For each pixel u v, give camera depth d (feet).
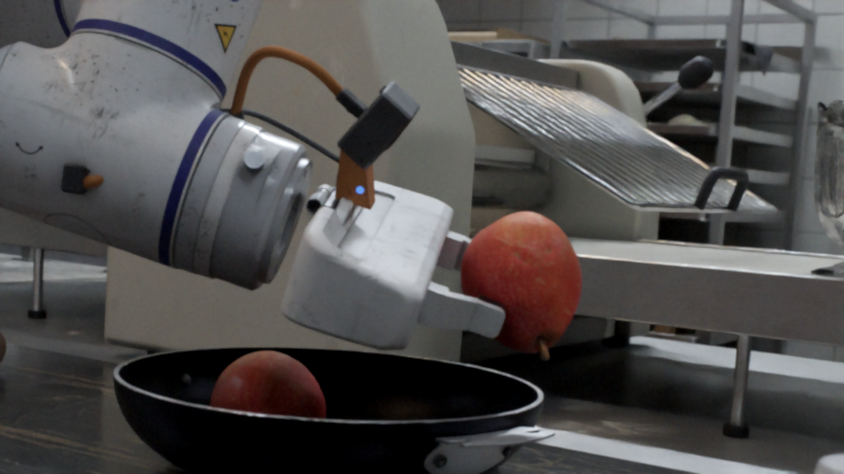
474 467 2.397
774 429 3.544
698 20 11.498
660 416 3.639
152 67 2.374
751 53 9.865
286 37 3.608
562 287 2.355
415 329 3.605
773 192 11.562
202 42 2.425
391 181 3.442
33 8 2.666
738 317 3.383
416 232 2.476
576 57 10.674
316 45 3.550
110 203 2.352
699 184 4.430
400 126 2.314
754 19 11.211
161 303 3.945
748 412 3.798
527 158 5.234
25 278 6.513
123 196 2.340
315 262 2.175
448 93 3.699
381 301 2.156
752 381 4.441
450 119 3.665
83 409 3.182
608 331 5.102
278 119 3.641
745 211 4.380
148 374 2.841
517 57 4.714
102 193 2.345
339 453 2.262
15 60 2.382
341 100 2.343
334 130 3.531
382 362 3.124
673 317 3.486
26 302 5.471
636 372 4.488
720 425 3.555
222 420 2.280
